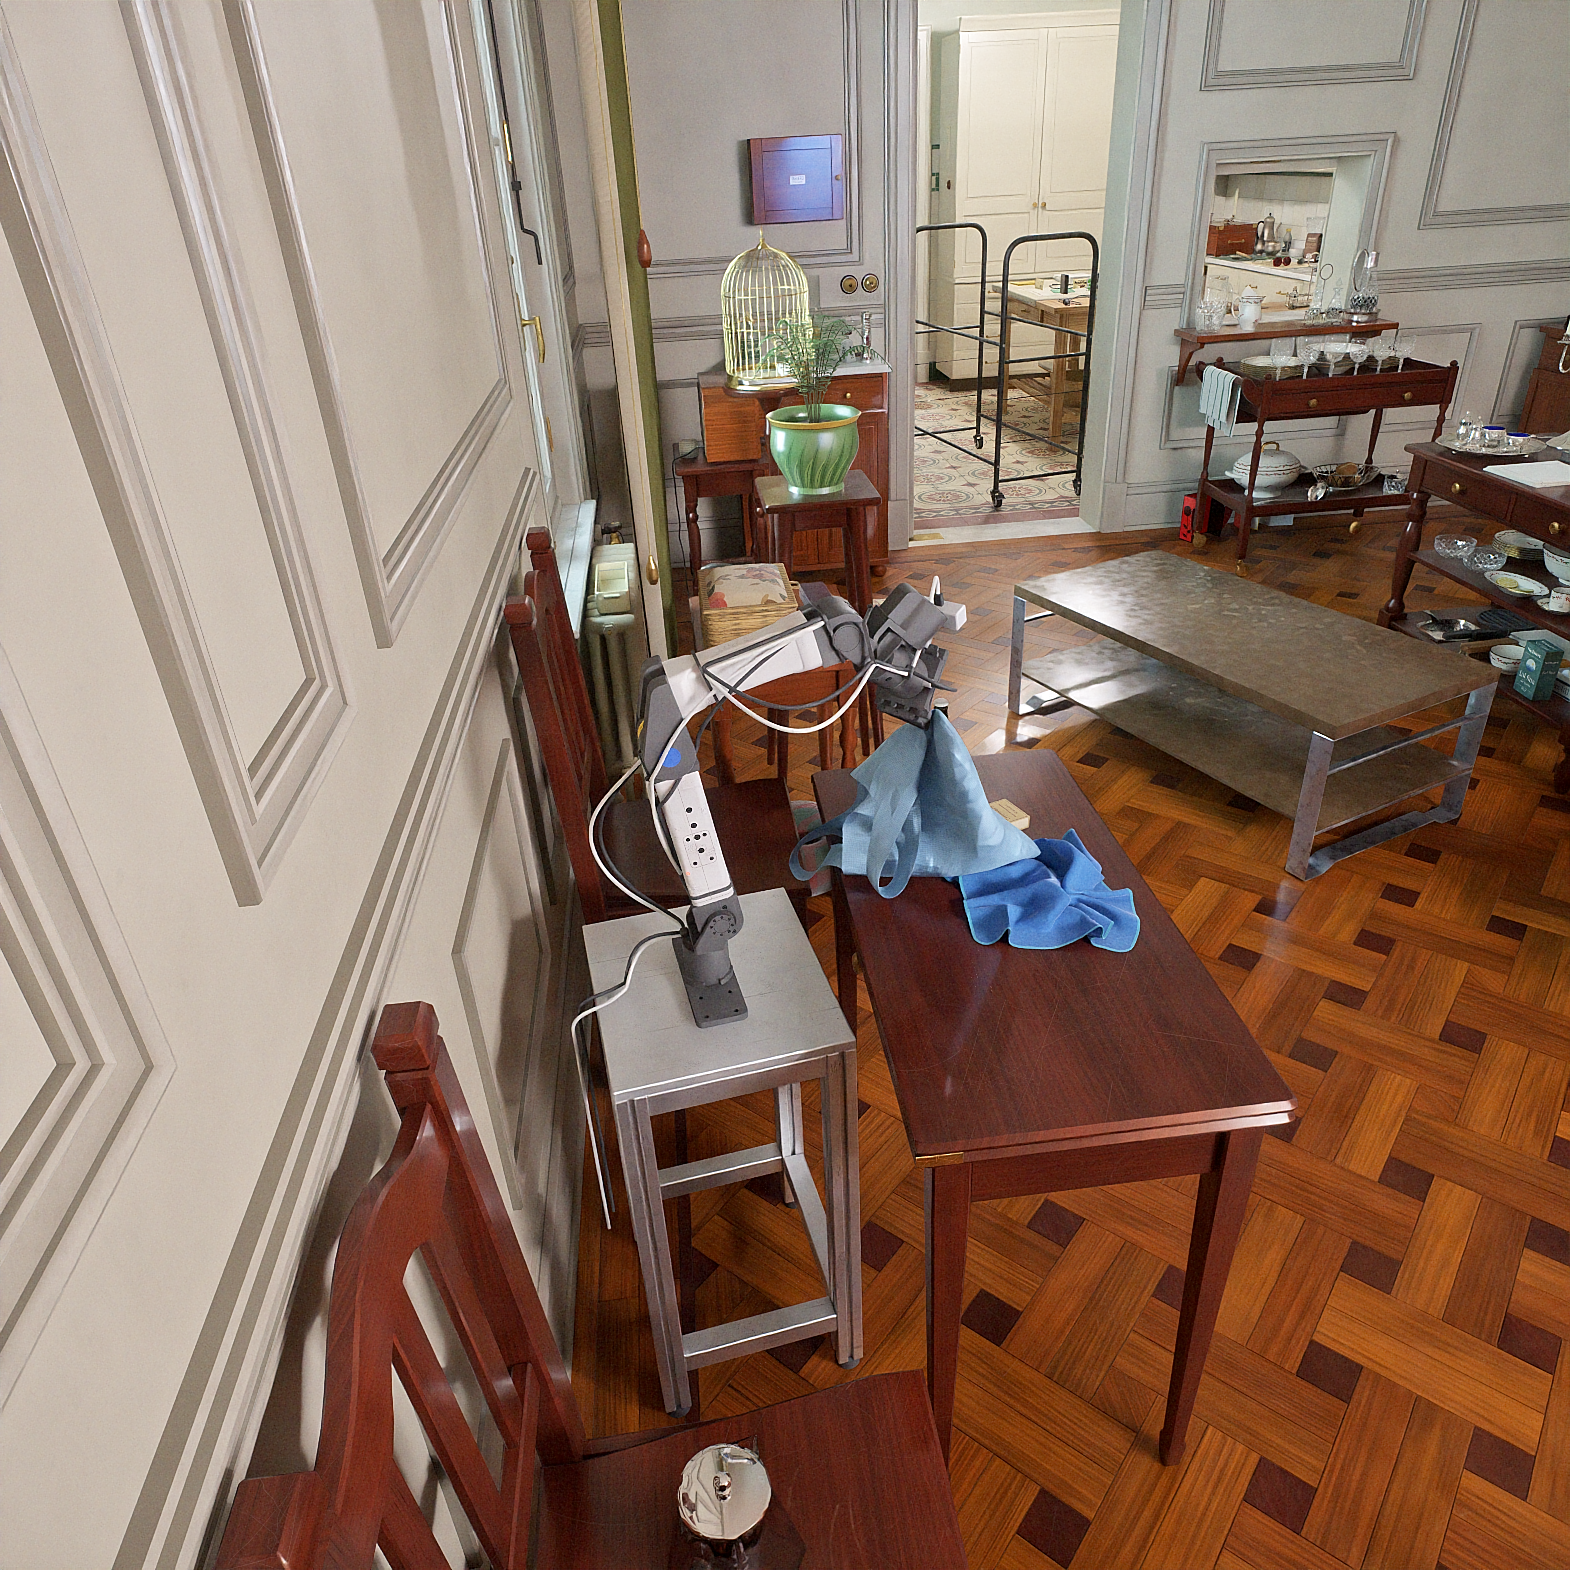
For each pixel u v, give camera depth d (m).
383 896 1.073
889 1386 1.273
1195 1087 1.259
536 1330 1.128
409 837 1.173
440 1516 1.117
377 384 1.296
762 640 1.303
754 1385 1.756
